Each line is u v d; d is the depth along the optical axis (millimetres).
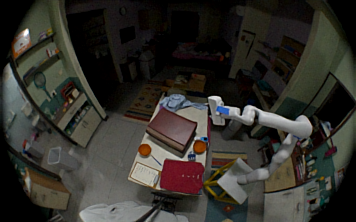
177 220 430
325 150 368
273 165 392
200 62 3547
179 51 3646
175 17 5003
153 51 3582
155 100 2439
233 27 2705
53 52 672
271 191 827
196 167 736
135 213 353
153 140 979
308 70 608
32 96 476
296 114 1092
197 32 5615
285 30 1180
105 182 1081
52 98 872
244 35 2173
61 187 614
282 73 1409
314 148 564
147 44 3453
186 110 1279
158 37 4176
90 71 2846
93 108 1610
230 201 642
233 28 2713
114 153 1470
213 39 6048
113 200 904
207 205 984
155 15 3060
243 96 2441
